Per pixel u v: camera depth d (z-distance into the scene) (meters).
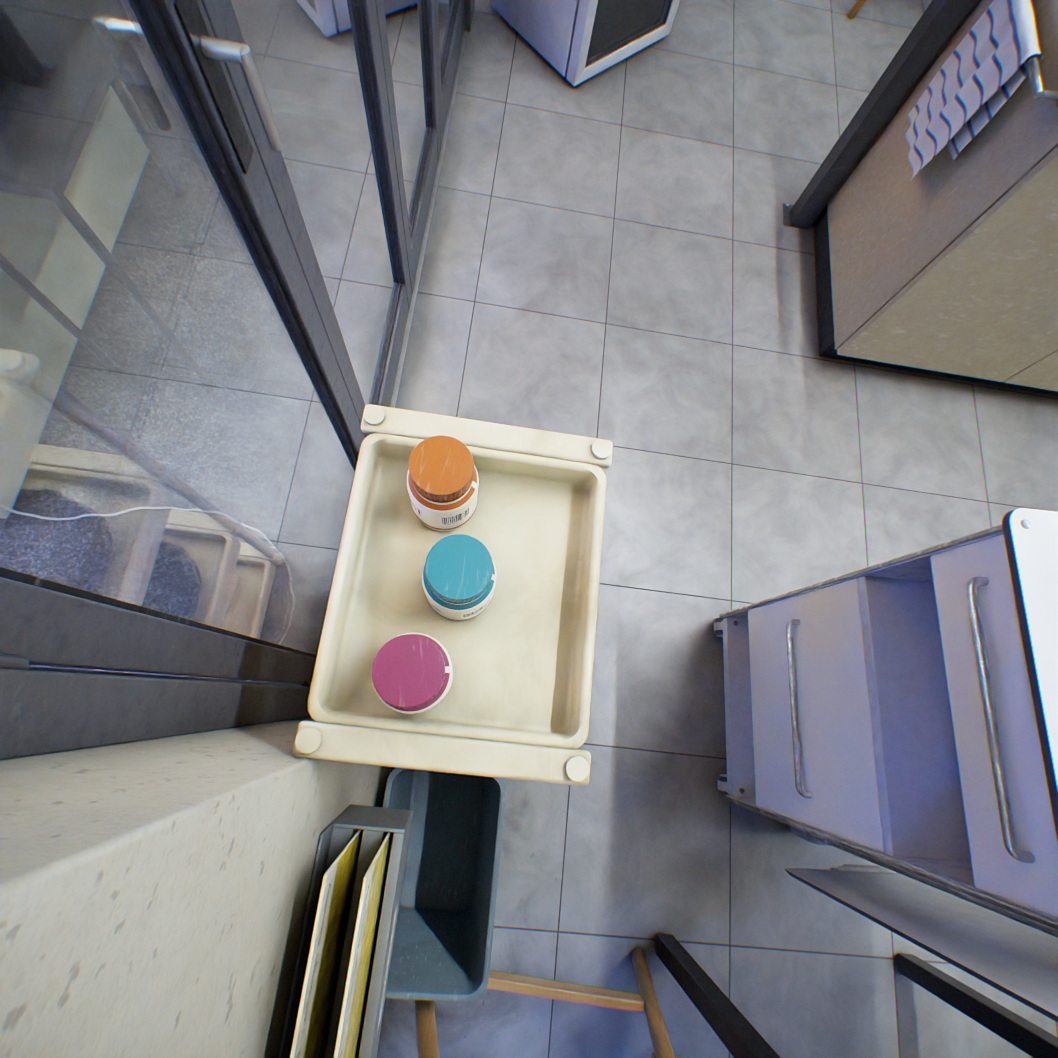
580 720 0.542
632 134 1.911
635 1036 1.212
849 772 0.892
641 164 1.879
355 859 0.630
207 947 0.327
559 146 1.860
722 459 1.614
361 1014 0.589
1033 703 0.594
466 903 1.239
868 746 0.856
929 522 1.634
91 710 0.426
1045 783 0.595
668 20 1.981
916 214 1.382
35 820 0.236
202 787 0.337
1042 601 0.617
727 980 1.261
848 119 2.048
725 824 1.349
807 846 1.356
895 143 1.499
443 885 1.243
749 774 1.274
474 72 1.906
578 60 1.839
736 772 1.272
